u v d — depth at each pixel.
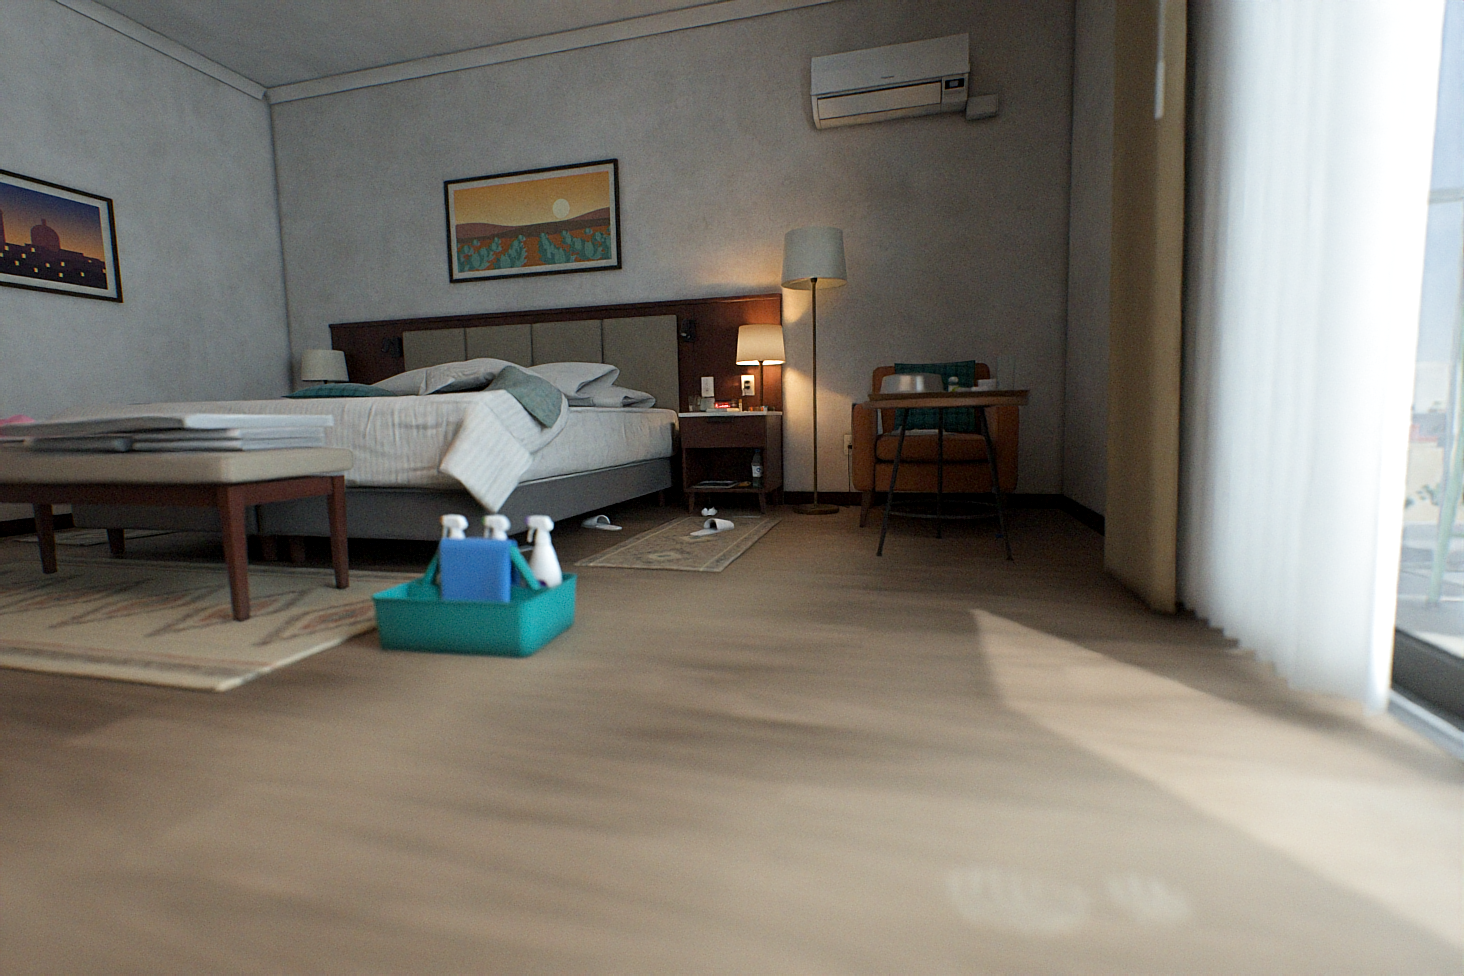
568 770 0.984
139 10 3.678
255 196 4.536
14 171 3.320
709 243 3.912
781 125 3.740
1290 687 1.227
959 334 3.600
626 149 3.990
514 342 4.234
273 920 0.696
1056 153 3.396
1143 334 1.714
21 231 3.337
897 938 0.656
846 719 1.132
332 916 0.700
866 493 3.068
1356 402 1.070
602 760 1.011
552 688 1.287
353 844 0.820
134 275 3.834
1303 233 1.139
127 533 3.277
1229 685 1.241
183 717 1.190
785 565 2.316
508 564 1.559
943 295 3.603
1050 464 3.544
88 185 3.618
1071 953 0.634
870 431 2.998
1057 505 3.543
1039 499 3.564
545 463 2.525
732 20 3.753
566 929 0.676
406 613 1.492
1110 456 1.996
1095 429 2.902
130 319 3.815
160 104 3.961
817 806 0.881
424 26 3.877
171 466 1.712
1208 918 0.674
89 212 3.612
